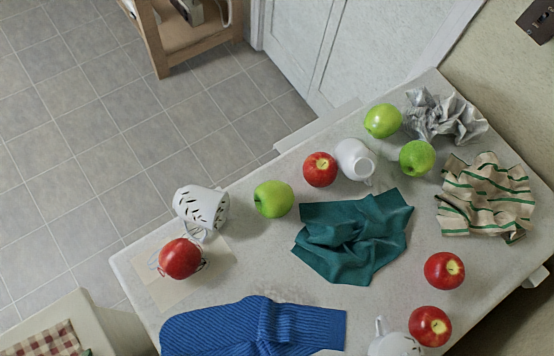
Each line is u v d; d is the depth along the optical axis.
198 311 0.749
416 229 0.857
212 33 1.890
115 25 2.027
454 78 1.063
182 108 1.880
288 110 1.930
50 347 0.662
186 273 0.723
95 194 1.684
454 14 0.943
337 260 0.777
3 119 1.774
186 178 1.750
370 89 1.456
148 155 1.774
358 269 0.808
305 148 0.906
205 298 0.764
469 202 0.838
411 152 0.845
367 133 0.936
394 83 1.309
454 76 1.060
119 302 1.533
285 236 0.824
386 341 0.669
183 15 1.893
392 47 1.239
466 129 0.935
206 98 1.913
